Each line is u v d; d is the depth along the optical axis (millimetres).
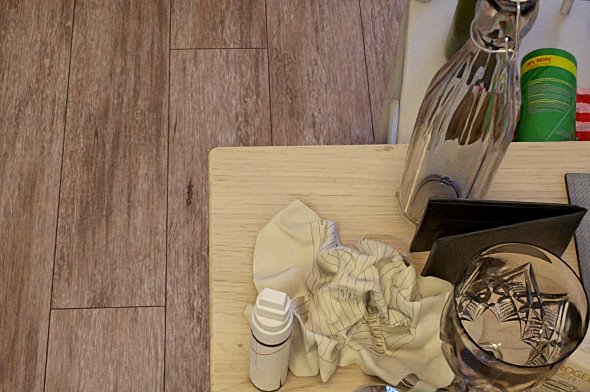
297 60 1773
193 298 1534
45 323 1503
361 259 697
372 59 1782
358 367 713
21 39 1770
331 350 677
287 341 623
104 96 1716
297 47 1788
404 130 1161
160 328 1507
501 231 679
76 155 1654
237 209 774
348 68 1769
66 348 1485
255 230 765
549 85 1116
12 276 1539
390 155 805
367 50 1792
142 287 1540
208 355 1489
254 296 738
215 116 1705
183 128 1690
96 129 1682
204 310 1525
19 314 1508
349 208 779
